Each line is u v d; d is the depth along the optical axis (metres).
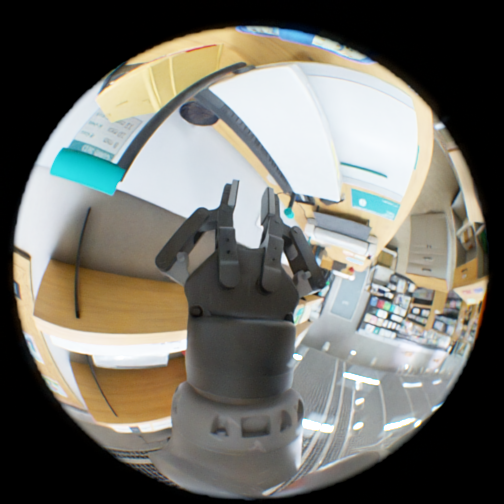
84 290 0.174
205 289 0.110
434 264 0.843
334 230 0.871
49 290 0.072
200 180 0.455
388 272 2.585
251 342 0.080
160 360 0.293
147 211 0.369
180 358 0.603
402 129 0.084
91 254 0.257
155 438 0.445
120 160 0.087
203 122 0.284
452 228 0.551
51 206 0.084
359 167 0.304
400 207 0.383
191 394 0.075
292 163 0.337
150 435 0.407
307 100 0.131
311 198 0.707
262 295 0.119
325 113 0.190
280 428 0.054
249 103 0.174
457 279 0.304
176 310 0.323
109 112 0.062
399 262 3.105
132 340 0.173
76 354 0.178
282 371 0.081
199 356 0.081
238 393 0.068
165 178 0.361
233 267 0.111
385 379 3.030
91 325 0.123
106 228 0.280
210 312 0.104
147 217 0.375
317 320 5.660
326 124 0.197
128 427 0.121
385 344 4.071
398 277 3.914
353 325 4.958
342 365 4.422
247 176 0.615
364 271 5.186
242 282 0.118
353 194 0.507
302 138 0.235
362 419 1.357
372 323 4.411
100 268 0.288
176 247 0.113
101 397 0.137
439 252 0.761
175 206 0.421
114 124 0.142
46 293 0.058
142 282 0.381
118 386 0.250
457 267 0.323
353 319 5.006
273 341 0.084
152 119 0.085
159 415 0.242
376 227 0.648
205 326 0.086
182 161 0.378
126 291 0.284
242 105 0.182
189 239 0.120
